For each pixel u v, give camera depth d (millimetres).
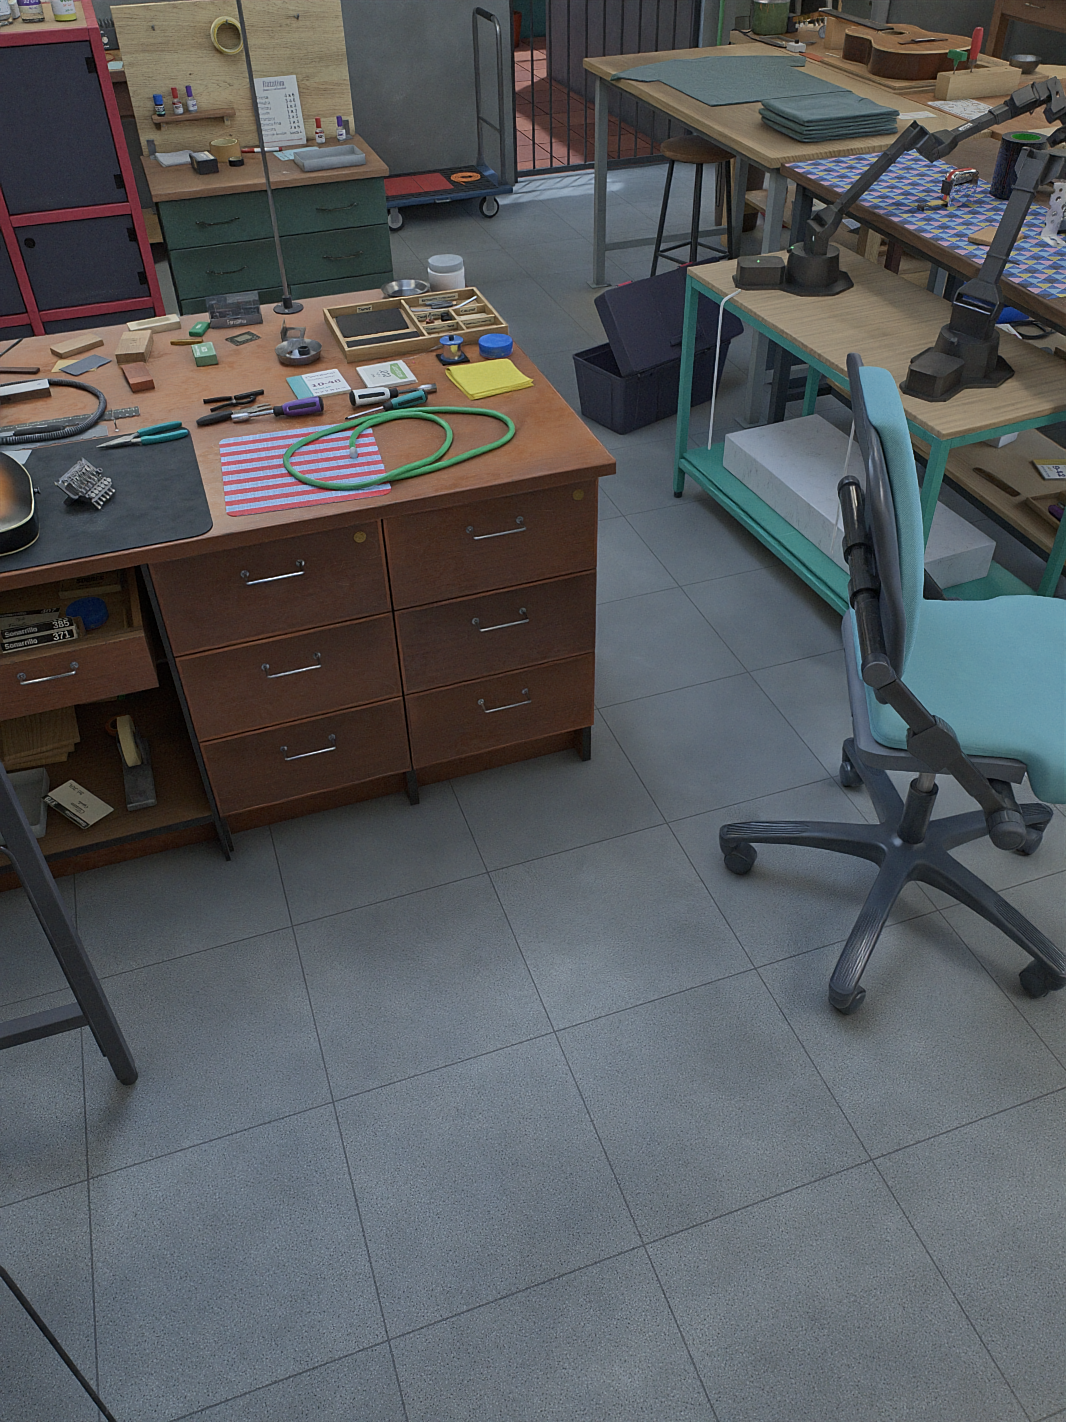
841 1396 1561
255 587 1970
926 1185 1787
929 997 2055
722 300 2893
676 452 3350
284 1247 1729
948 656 1893
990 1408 1547
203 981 2108
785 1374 1583
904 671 1727
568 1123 1878
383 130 5570
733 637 2897
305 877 2300
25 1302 949
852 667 1942
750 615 2969
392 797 2472
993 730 1742
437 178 5569
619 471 3574
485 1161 1830
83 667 1927
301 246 3599
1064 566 2824
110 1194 1798
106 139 3215
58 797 2247
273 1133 1873
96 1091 1937
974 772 1681
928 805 2062
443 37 5409
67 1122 1894
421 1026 2026
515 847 2354
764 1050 1977
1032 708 1783
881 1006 2042
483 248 5205
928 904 2220
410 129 5609
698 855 2328
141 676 1977
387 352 2411
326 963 2135
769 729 2623
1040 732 1732
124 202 3330
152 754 2384
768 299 2825
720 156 4101
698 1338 1621
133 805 2248
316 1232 1746
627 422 3737
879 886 2072
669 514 3368
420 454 2079
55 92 3107
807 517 2939
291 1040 2008
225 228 3491
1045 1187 1782
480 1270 1698
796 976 2095
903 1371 1584
